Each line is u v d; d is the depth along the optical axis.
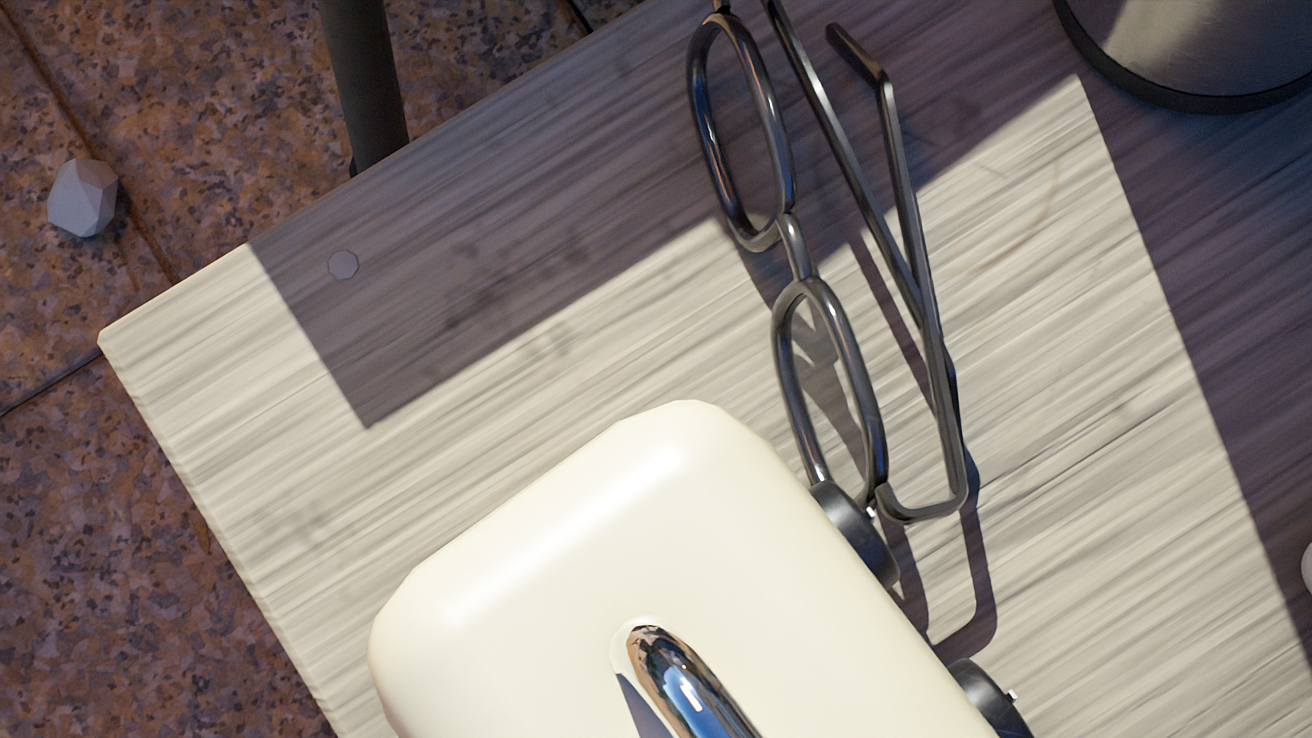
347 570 0.688
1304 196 0.701
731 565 0.527
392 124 1.263
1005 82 0.711
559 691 0.523
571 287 0.703
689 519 0.530
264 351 0.702
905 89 0.712
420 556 0.688
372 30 1.166
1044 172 0.705
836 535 0.542
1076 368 0.693
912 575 0.683
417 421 0.696
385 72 1.211
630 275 0.703
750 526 0.531
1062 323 0.696
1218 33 0.654
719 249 0.704
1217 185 0.703
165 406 0.700
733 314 0.700
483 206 0.709
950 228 0.703
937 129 0.709
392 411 0.697
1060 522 0.684
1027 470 0.688
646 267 0.703
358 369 0.700
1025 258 0.700
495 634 0.526
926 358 0.671
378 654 0.535
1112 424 0.689
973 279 0.699
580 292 0.703
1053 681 0.675
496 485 0.692
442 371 0.699
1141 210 0.702
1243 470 0.685
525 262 0.705
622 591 0.527
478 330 0.701
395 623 0.533
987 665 0.677
